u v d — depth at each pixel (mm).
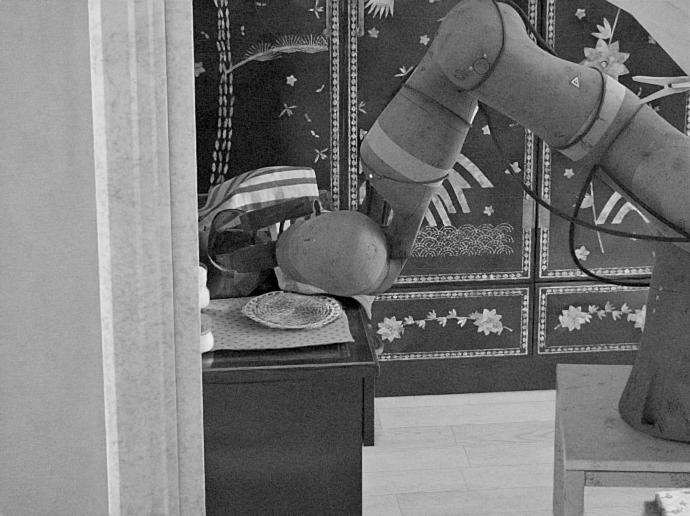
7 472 2199
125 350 2151
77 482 2212
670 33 2342
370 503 4401
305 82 4629
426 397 4934
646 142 3039
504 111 3020
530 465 4584
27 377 2169
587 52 4692
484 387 4956
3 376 2165
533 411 4861
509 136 4729
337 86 4640
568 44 4681
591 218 4816
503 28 2986
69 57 2071
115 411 2170
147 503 2209
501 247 4810
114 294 2130
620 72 4717
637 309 4902
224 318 3507
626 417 3208
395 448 4662
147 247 2125
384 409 4866
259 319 3479
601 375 3384
